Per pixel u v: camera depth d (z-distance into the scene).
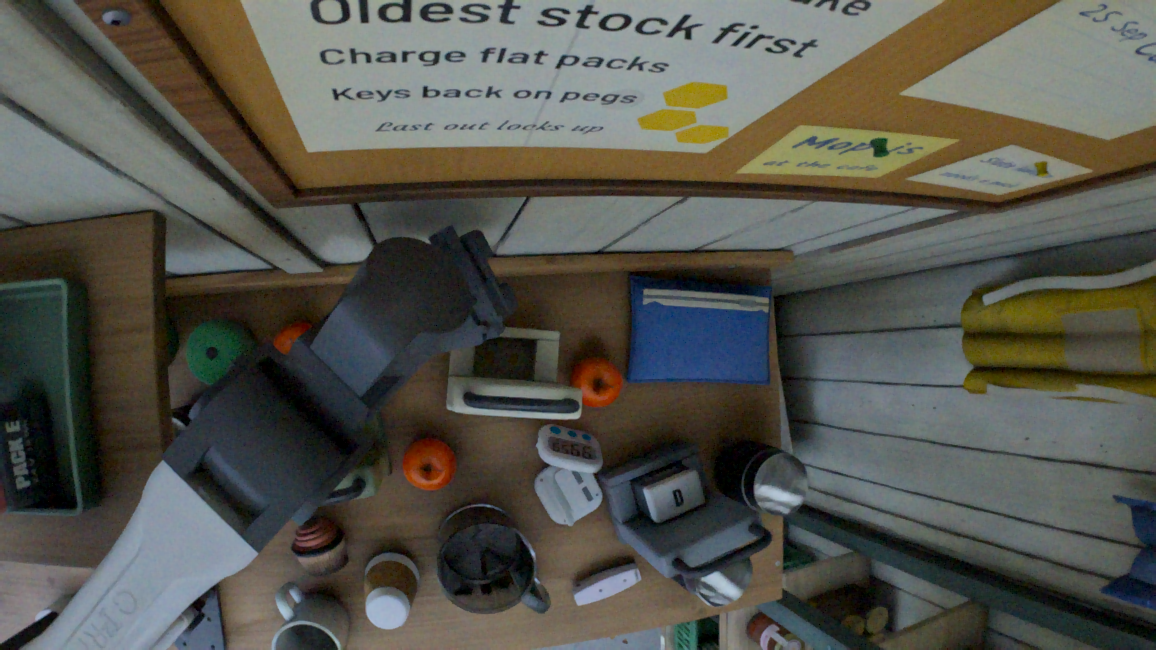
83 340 0.309
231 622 0.628
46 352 0.306
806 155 0.296
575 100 0.218
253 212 0.350
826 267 0.980
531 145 0.267
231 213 0.341
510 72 0.190
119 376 0.322
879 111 0.231
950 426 1.041
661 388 0.758
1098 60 0.154
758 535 0.566
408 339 0.260
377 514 0.676
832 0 0.144
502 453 0.712
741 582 0.675
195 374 0.575
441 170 0.296
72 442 0.287
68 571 0.579
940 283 1.056
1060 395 0.727
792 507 0.681
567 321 0.736
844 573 1.254
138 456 0.322
